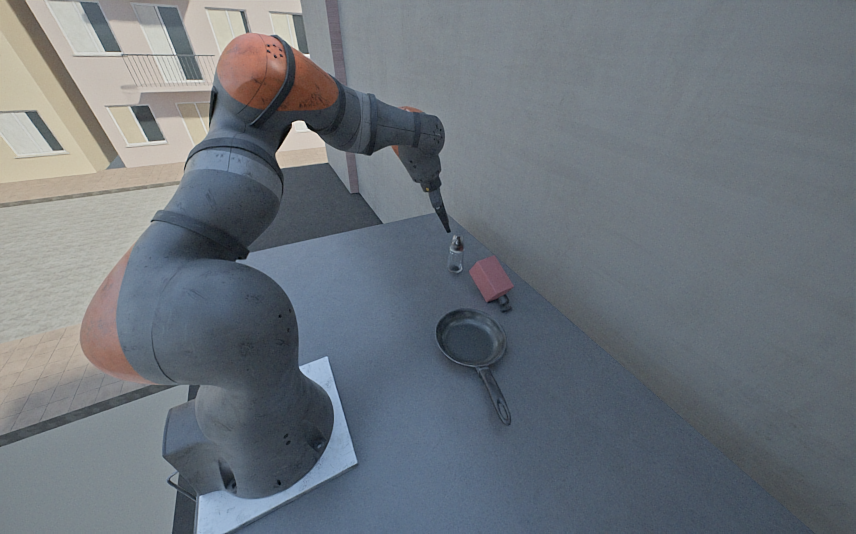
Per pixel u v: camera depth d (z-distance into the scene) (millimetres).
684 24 617
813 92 498
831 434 583
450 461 615
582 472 607
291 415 522
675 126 675
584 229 953
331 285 1028
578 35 812
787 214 559
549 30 883
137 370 340
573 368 799
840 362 549
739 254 635
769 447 676
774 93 535
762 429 678
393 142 711
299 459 555
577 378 776
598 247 926
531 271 1226
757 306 631
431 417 684
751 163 583
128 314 332
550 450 637
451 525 534
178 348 334
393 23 1712
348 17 2327
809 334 574
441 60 1396
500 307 971
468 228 1572
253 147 455
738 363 686
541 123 993
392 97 1989
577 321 1078
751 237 611
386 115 678
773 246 586
